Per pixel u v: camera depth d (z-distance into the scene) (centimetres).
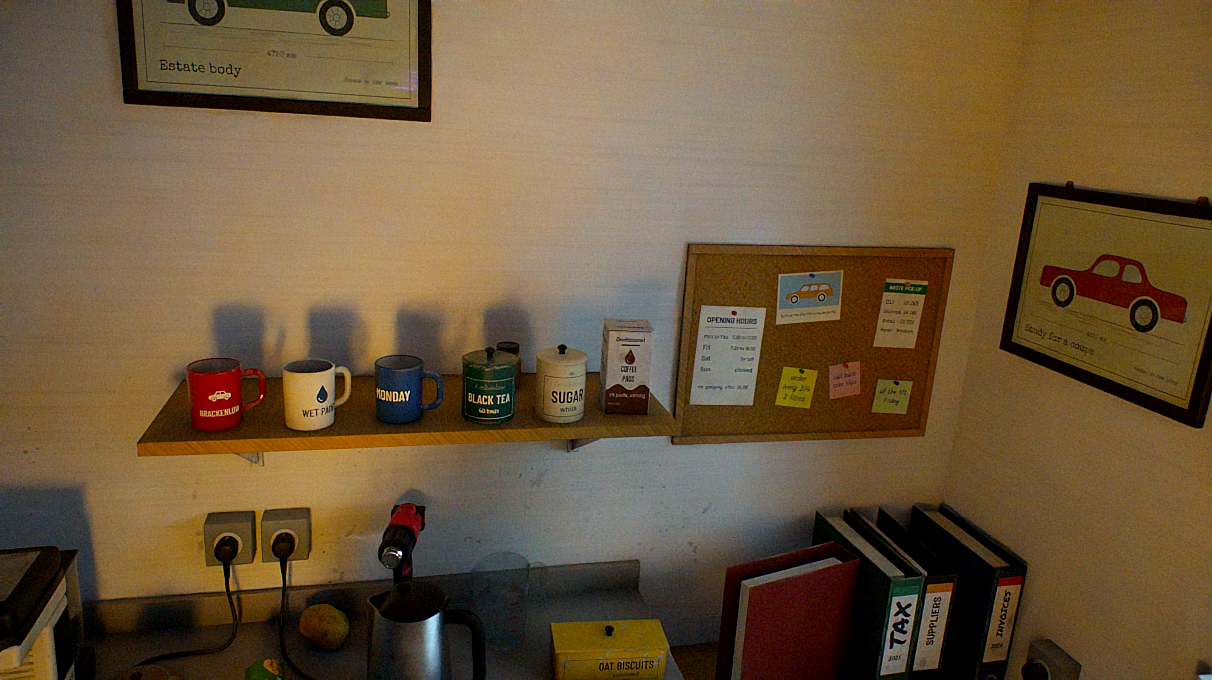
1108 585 151.7
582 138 155.4
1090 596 155.6
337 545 163.9
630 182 159.7
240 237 145.5
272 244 147.0
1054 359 162.1
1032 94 169.4
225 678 145.5
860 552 170.3
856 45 163.8
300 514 157.4
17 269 138.4
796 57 161.5
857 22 162.7
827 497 189.3
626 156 158.3
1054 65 163.7
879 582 164.1
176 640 154.6
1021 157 172.5
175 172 140.4
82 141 136.0
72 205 137.9
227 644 152.2
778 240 170.3
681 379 171.3
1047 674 159.3
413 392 133.1
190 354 148.3
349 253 150.5
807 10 159.7
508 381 135.5
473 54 147.1
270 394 143.6
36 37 130.9
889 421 186.9
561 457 170.9
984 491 183.5
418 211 151.5
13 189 135.3
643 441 174.5
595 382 160.5
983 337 183.7
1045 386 166.3
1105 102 152.1
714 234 166.6
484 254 156.4
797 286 172.8
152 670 129.5
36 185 136.0
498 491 169.3
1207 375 131.6
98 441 148.3
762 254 168.7
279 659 151.4
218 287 146.6
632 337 140.6
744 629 158.6
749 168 164.9
